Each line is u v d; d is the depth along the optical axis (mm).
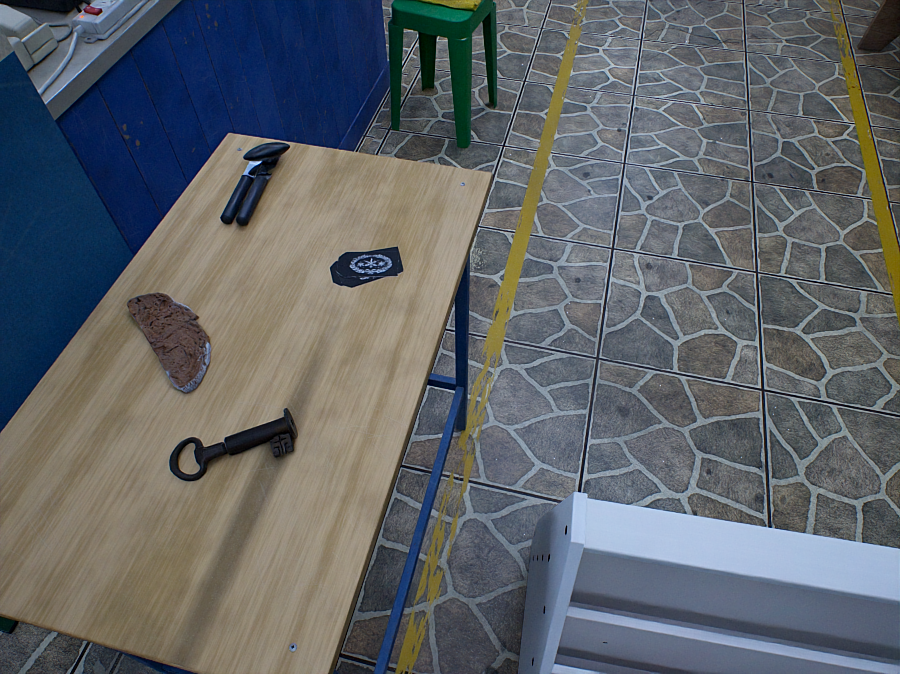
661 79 2665
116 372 823
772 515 1530
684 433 1664
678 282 1981
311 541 688
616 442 1649
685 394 1736
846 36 2864
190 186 1043
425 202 1016
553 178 2285
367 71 2383
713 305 1925
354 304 889
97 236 910
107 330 864
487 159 2352
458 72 2173
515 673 1328
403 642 1366
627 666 910
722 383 1756
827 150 2372
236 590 658
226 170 1067
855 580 646
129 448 757
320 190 1035
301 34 1818
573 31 2905
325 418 780
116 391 805
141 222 1300
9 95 732
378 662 1152
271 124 1747
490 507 1546
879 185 2251
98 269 924
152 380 815
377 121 2499
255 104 1646
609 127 2466
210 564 674
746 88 2621
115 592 658
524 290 1965
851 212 2168
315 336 856
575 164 2332
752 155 2357
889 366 1787
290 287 909
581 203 2204
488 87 2521
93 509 712
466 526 1518
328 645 626
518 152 2376
